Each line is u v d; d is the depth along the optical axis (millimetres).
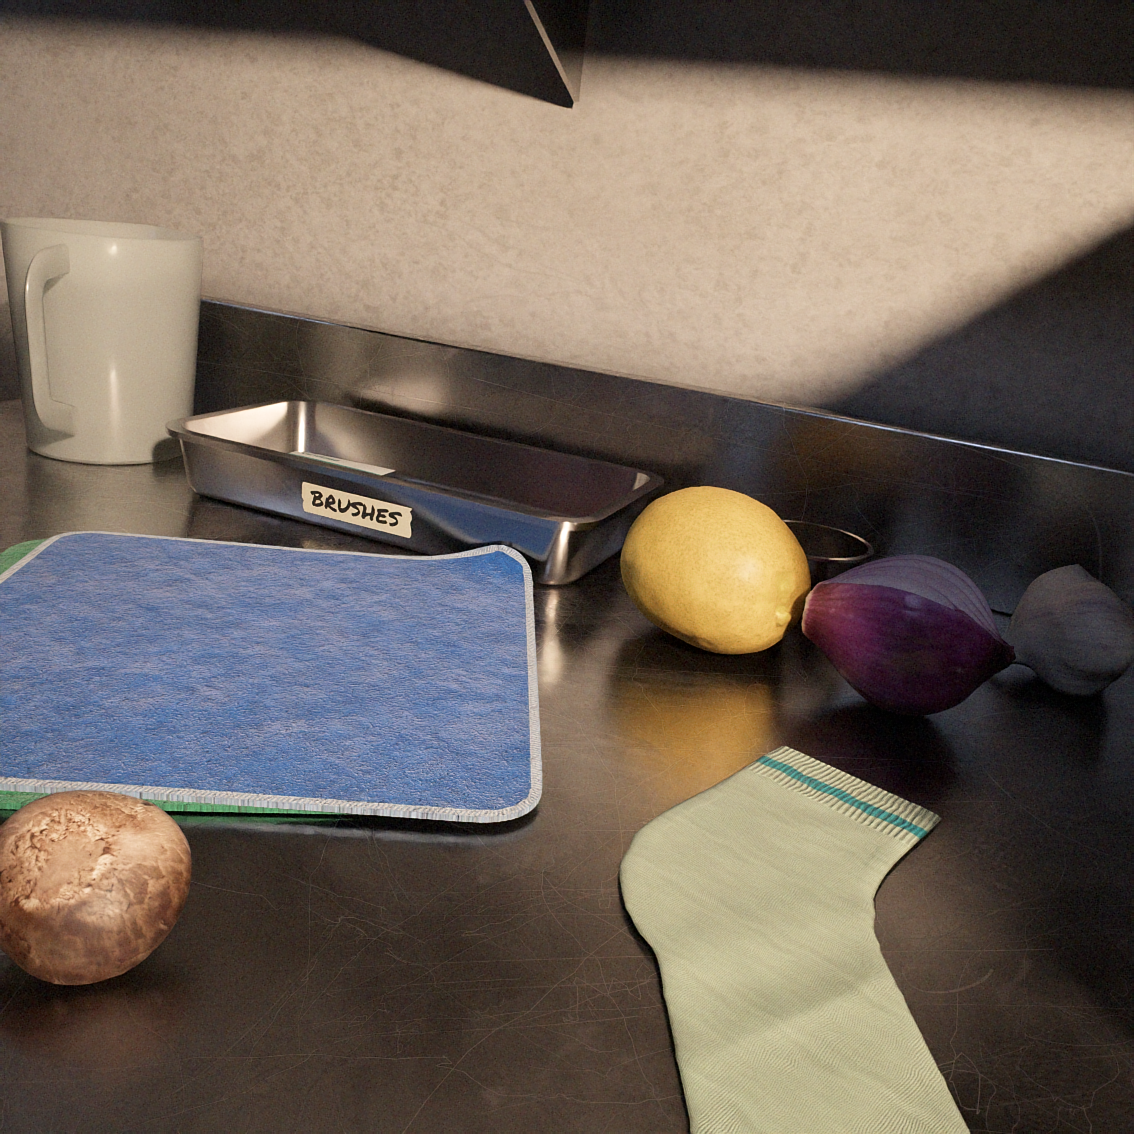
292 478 586
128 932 252
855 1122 242
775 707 446
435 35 668
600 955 288
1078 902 337
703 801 364
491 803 343
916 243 585
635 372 670
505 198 676
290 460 574
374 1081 240
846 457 602
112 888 252
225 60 735
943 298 586
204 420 637
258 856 312
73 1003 251
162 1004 254
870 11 565
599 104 637
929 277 586
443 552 563
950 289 583
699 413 631
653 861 327
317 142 722
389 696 405
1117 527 554
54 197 829
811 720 438
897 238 588
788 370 630
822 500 614
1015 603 585
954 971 299
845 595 437
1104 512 555
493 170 675
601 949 291
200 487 617
